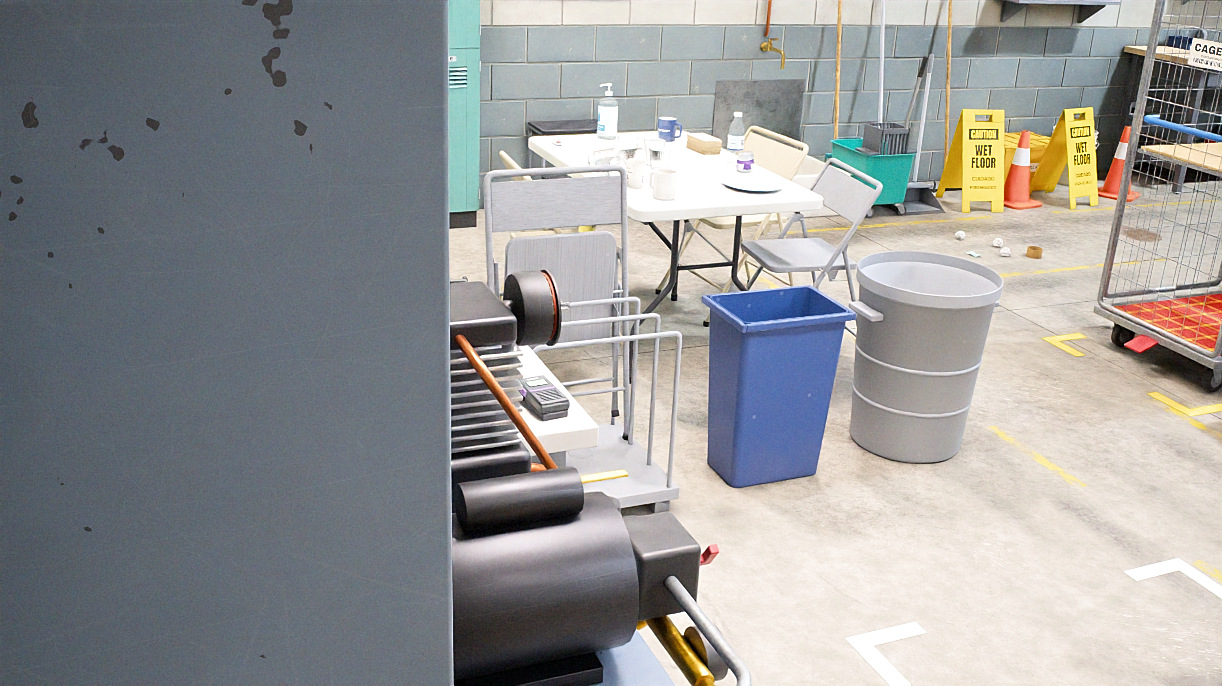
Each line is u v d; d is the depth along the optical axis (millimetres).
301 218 248
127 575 262
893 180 6786
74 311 237
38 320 235
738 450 3672
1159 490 3834
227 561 270
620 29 6596
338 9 235
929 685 2841
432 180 256
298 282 253
